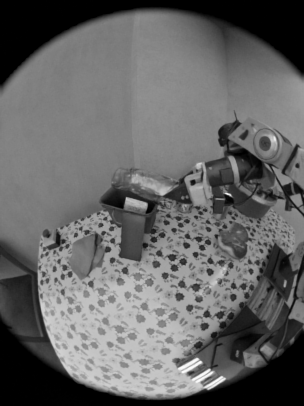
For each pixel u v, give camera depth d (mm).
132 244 323
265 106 318
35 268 597
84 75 205
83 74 198
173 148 650
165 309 216
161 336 149
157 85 352
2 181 186
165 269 315
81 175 543
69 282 239
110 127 477
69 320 133
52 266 262
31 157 294
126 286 267
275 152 71
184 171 822
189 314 198
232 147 155
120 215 379
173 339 139
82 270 280
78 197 604
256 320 101
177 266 322
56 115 271
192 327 164
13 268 360
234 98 496
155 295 250
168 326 174
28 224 431
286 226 384
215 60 258
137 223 313
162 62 253
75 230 413
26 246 462
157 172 703
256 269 263
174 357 87
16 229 357
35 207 433
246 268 278
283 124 271
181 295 247
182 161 752
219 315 177
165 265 326
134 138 556
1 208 218
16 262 324
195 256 345
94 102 343
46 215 511
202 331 148
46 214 509
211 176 182
